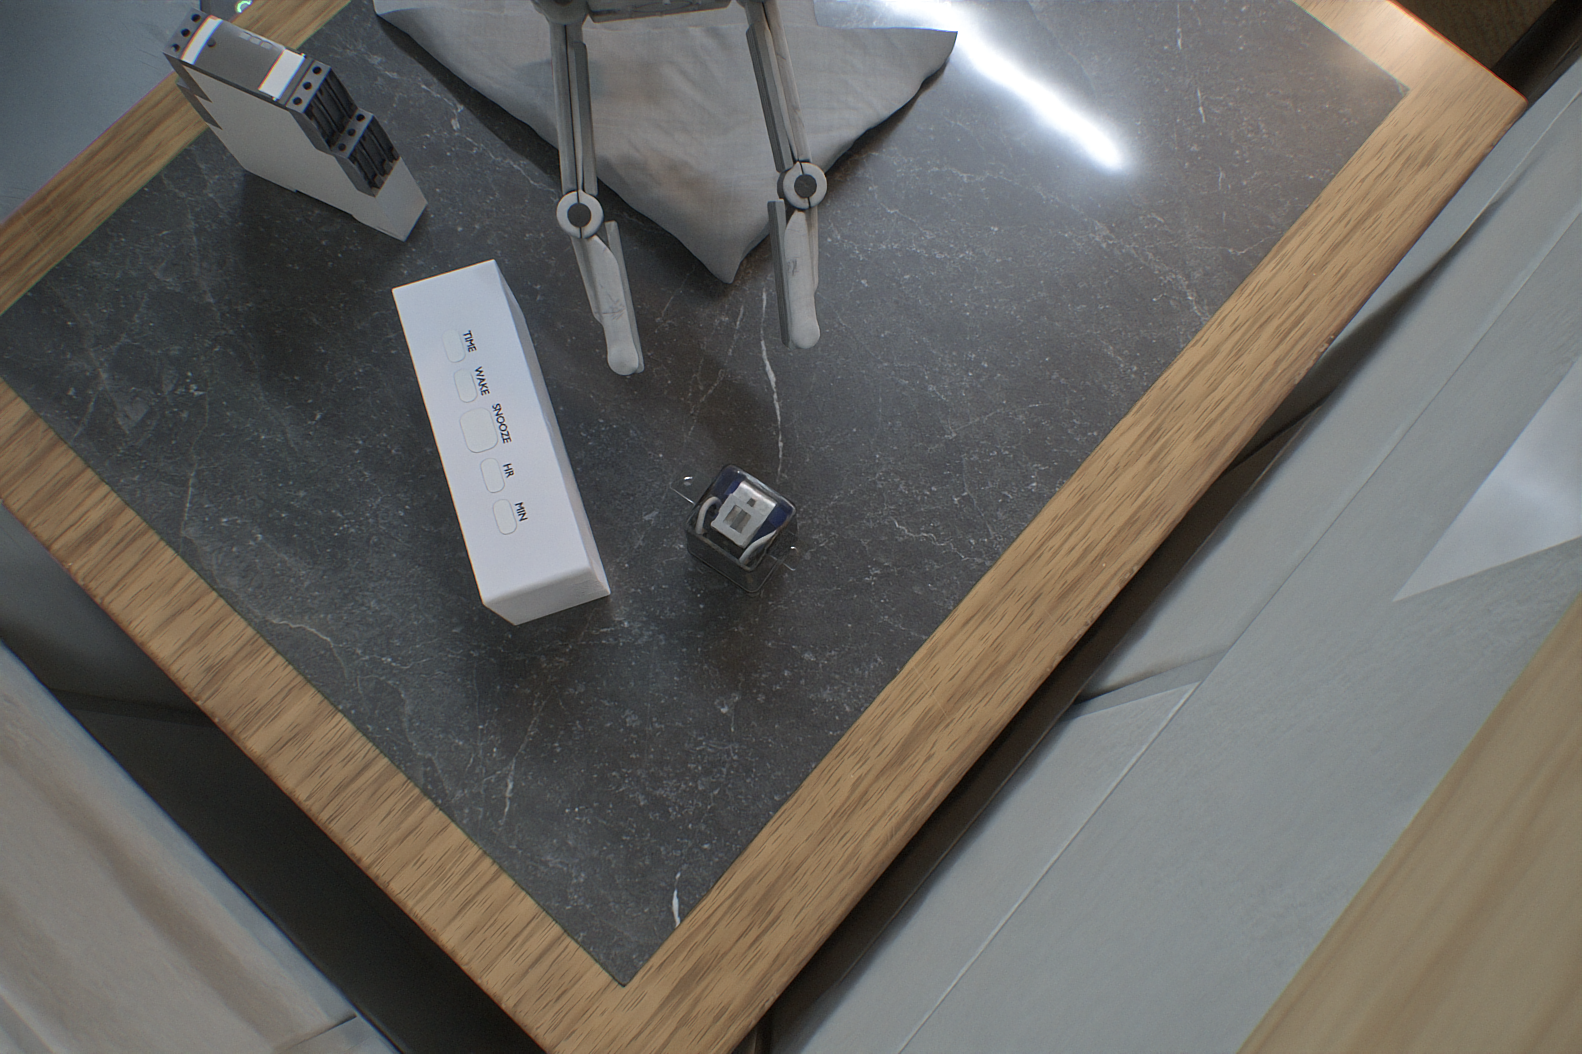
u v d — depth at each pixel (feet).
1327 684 0.900
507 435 1.635
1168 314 1.898
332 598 1.782
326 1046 1.712
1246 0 2.027
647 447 1.840
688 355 1.874
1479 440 1.044
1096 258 1.918
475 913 1.687
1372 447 1.436
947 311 1.895
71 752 1.862
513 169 1.942
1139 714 1.457
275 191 1.928
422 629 1.773
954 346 1.882
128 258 1.900
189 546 1.797
